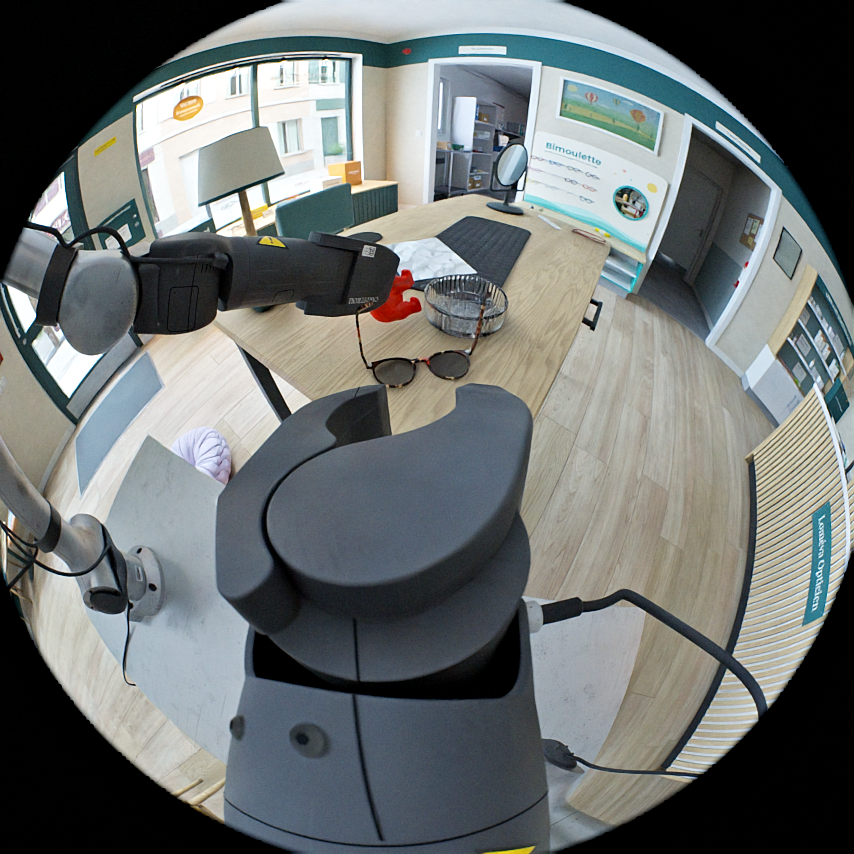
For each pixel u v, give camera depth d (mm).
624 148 1130
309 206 813
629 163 1210
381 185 2236
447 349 389
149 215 1030
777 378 1106
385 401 145
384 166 2575
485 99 2577
